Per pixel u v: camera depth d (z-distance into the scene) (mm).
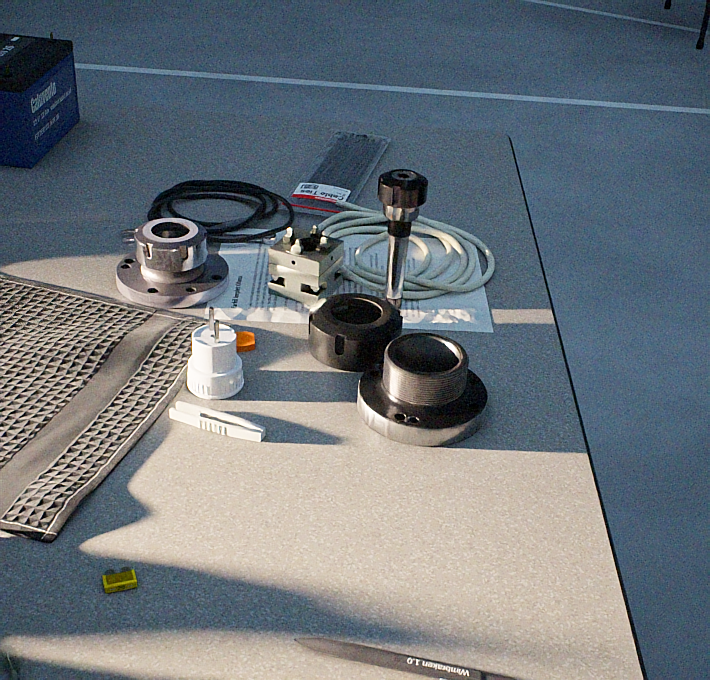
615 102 3747
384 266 1014
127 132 1243
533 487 755
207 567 664
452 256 1031
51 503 692
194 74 3655
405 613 645
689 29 4631
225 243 1028
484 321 942
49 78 1156
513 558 692
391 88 3690
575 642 636
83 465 733
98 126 1251
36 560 658
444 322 935
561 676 613
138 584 648
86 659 597
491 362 887
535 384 865
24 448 744
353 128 1308
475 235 1086
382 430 788
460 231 1076
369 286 956
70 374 822
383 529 706
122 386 815
